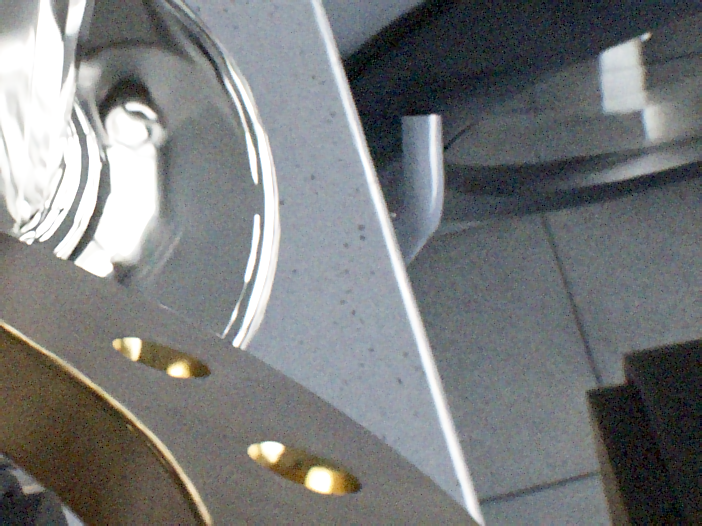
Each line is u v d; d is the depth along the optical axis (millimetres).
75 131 401
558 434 1333
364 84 883
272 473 125
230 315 416
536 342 1353
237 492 119
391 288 433
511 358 1349
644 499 71
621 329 1358
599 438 79
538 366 1347
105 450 130
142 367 143
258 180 427
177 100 430
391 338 429
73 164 397
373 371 427
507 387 1342
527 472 1324
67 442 134
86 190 397
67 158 395
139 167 420
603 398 80
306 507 120
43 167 352
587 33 789
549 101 1116
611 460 75
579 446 1331
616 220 1383
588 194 1116
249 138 430
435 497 131
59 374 136
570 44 795
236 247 421
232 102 432
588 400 81
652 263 1374
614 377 1347
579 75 1123
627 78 1126
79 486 132
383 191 963
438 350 1349
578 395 1342
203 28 439
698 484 69
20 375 140
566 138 1098
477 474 1322
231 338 416
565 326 1357
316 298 431
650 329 1358
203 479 119
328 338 428
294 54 449
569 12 786
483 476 1322
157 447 124
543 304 1362
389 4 819
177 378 143
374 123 887
